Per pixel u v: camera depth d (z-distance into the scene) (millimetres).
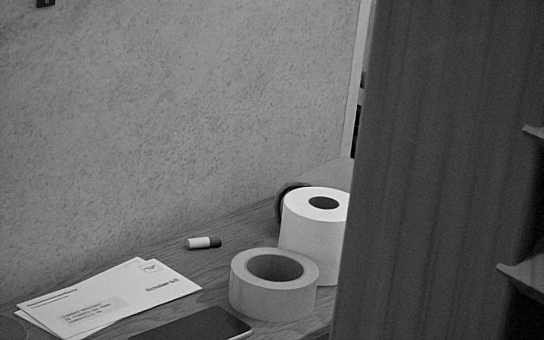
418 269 282
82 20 1622
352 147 2328
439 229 275
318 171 1919
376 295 293
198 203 1928
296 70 2008
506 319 267
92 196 1744
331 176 1907
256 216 1960
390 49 275
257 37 1905
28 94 1594
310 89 2054
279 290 1660
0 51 1536
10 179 1618
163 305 1688
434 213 275
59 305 1652
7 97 1569
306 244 1758
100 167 1737
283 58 1972
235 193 1992
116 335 1609
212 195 1948
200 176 1911
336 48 2071
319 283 1776
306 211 1759
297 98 2035
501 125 257
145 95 1759
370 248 292
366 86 283
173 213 1891
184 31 1777
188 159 1876
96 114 1698
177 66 1790
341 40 2075
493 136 259
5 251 1653
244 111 1940
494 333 269
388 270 289
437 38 265
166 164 1841
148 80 1754
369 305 296
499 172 260
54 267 1733
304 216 1746
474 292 271
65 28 1605
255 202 2040
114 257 1821
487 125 260
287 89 2006
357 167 290
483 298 269
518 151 255
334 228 1745
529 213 258
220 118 1902
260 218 1955
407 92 274
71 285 1711
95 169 1731
